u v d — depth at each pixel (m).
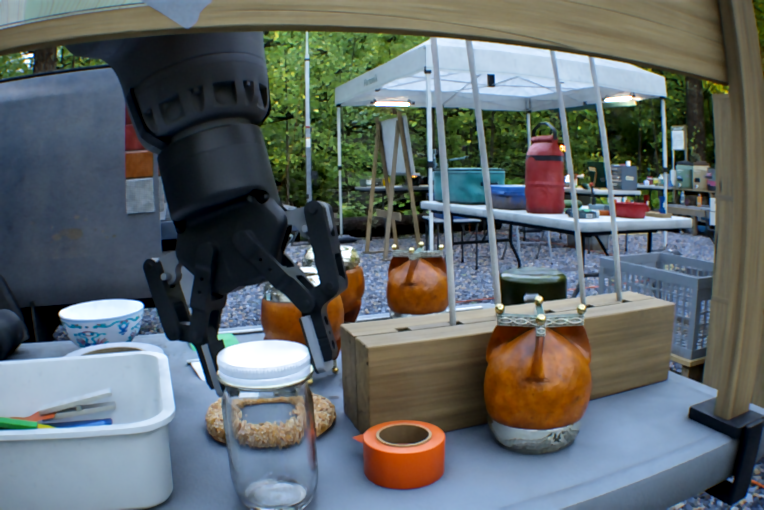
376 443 0.431
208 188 0.366
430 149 5.434
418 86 8.387
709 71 0.417
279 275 0.382
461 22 0.342
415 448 0.421
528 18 0.356
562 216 2.838
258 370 0.359
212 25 0.296
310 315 0.390
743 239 0.435
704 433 0.464
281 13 0.307
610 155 21.836
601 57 0.385
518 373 0.455
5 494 0.331
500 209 3.335
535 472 0.434
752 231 0.432
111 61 0.372
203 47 0.355
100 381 0.501
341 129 12.422
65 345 0.782
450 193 3.894
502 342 0.487
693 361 1.982
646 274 2.213
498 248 7.509
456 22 0.341
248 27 0.303
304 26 0.313
